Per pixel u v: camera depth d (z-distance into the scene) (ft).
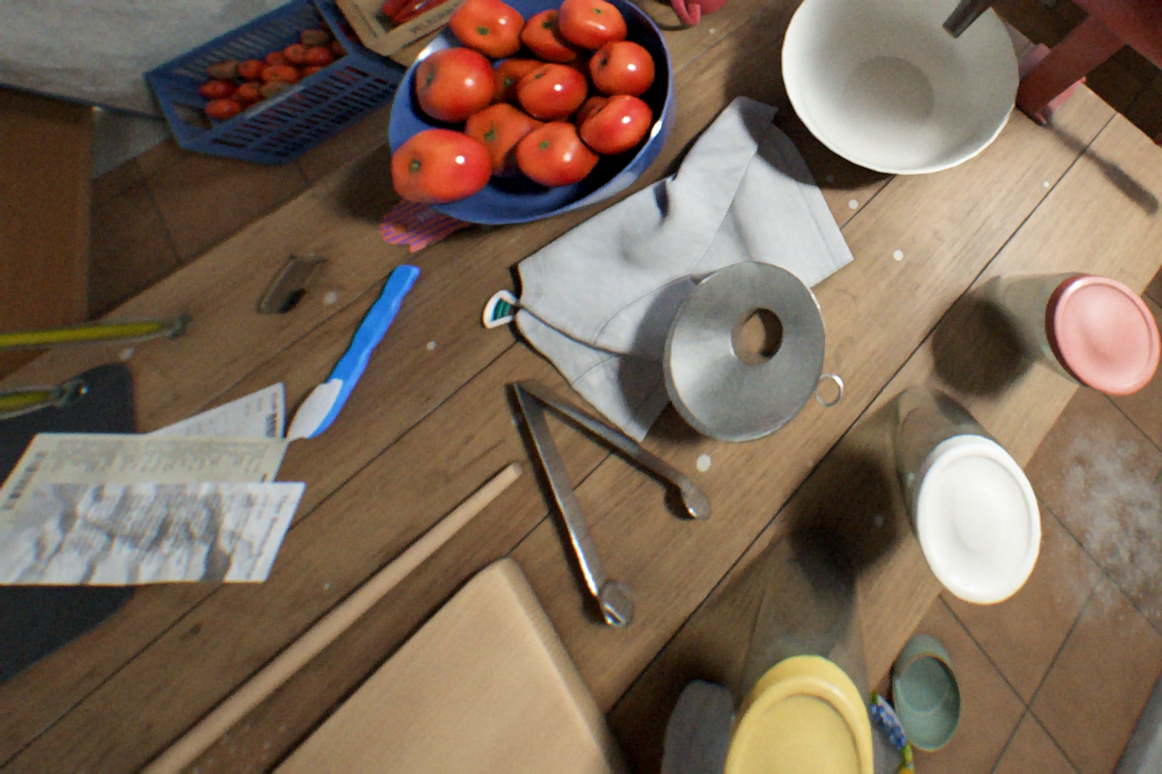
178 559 1.040
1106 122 1.654
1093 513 3.213
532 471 1.147
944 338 1.333
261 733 0.948
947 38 1.607
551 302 1.235
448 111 1.131
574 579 1.074
